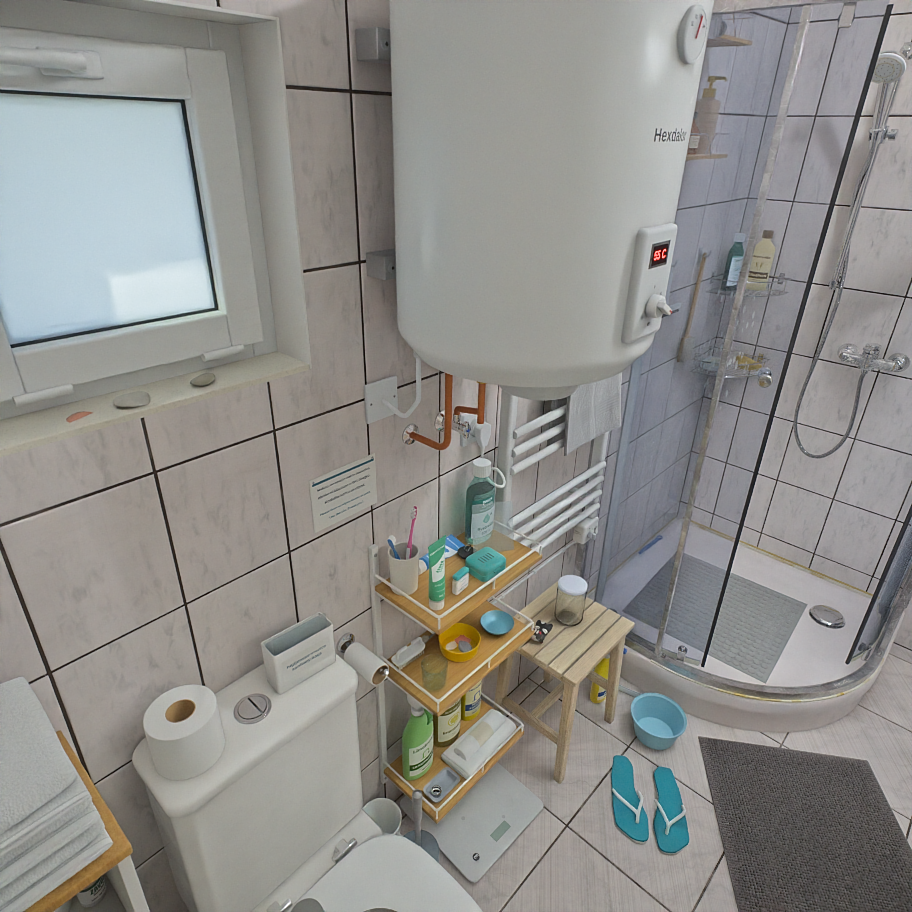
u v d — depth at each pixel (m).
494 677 2.032
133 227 0.909
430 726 1.623
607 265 0.852
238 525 1.084
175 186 0.933
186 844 1.020
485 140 0.783
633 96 0.762
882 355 2.142
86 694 0.979
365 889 1.189
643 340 0.966
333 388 1.139
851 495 2.354
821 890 1.626
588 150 0.775
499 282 0.854
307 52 0.902
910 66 1.864
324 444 1.167
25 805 0.710
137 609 0.995
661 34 0.746
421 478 1.414
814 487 2.435
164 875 1.233
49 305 0.865
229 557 1.093
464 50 0.752
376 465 1.290
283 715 1.116
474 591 1.337
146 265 0.939
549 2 0.705
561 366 0.904
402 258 0.962
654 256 0.881
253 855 1.140
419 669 1.495
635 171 0.808
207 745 1.004
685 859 1.693
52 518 0.855
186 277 0.988
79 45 0.773
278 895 1.224
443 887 1.198
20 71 0.741
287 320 1.084
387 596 1.368
